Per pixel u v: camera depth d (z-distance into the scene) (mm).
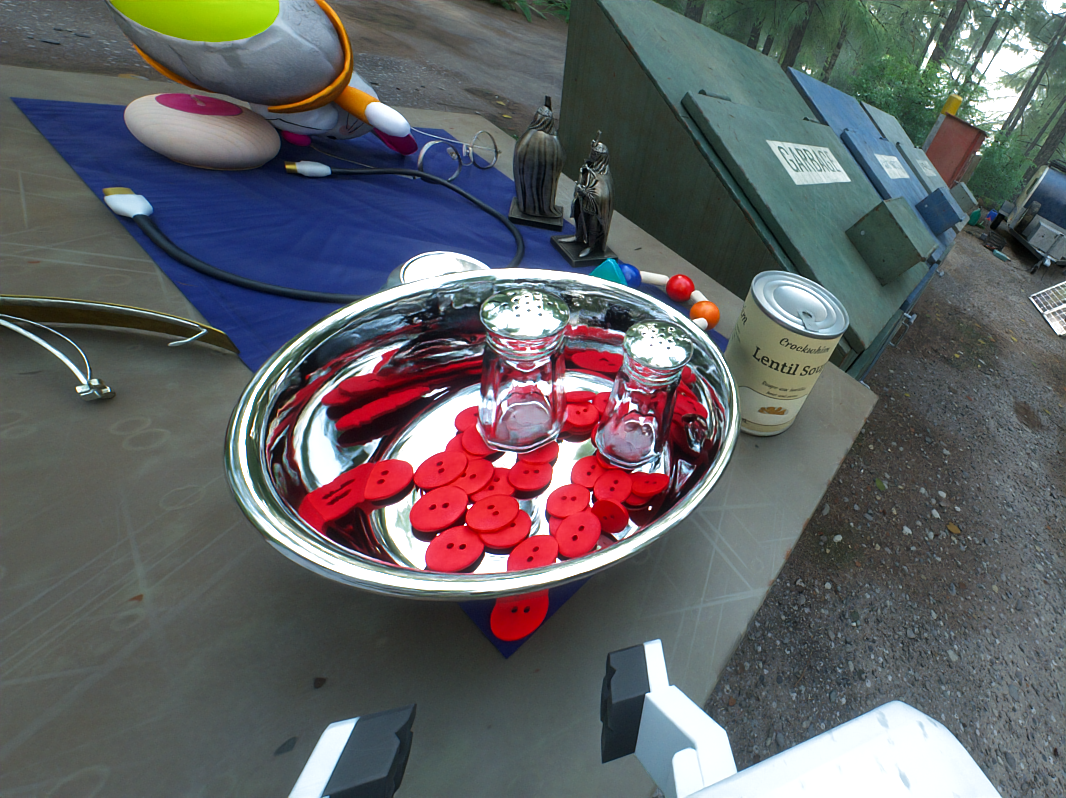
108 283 236
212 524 179
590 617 207
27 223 244
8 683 133
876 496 1603
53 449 177
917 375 2514
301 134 373
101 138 311
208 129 314
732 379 272
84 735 131
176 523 175
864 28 10563
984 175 13370
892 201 788
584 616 206
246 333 244
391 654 171
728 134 639
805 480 331
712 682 207
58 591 150
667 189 663
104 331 218
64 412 187
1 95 306
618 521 234
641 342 218
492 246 397
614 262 385
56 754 127
